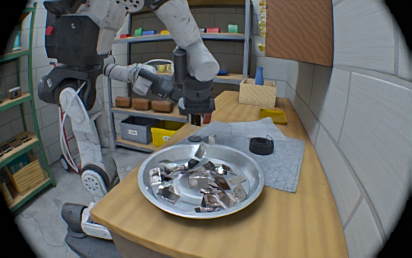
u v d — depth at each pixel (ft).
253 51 6.267
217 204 1.259
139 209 1.273
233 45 6.388
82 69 1.924
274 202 1.394
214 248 0.998
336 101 1.711
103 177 2.353
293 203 1.363
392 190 0.584
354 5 1.038
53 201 4.001
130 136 7.316
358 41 1.116
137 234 1.048
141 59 7.480
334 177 1.500
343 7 1.286
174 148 1.878
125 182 1.555
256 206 1.362
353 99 1.289
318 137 2.240
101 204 1.248
